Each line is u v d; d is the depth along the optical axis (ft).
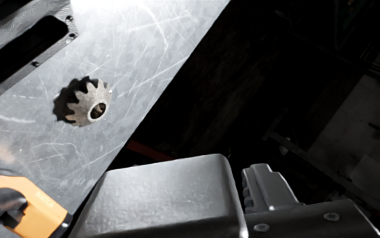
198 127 9.510
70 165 1.582
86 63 1.330
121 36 1.385
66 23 1.084
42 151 1.410
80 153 1.587
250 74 10.100
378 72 16.556
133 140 6.381
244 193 0.540
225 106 10.037
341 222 0.324
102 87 1.372
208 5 1.685
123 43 1.414
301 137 16.978
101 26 1.287
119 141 1.755
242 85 10.108
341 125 16.553
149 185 0.278
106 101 1.387
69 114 1.341
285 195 0.428
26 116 1.261
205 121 9.624
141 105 1.727
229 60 8.752
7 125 1.222
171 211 0.236
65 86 1.316
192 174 0.284
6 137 1.247
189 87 8.064
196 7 1.627
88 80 1.384
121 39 1.394
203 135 10.013
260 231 0.330
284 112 14.004
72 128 1.464
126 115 1.683
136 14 1.380
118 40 1.385
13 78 1.051
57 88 1.294
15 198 1.186
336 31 7.488
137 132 7.514
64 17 1.065
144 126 7.585
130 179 0.295
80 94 1.319
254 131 13.091
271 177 0.478
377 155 15.837
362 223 0.317
